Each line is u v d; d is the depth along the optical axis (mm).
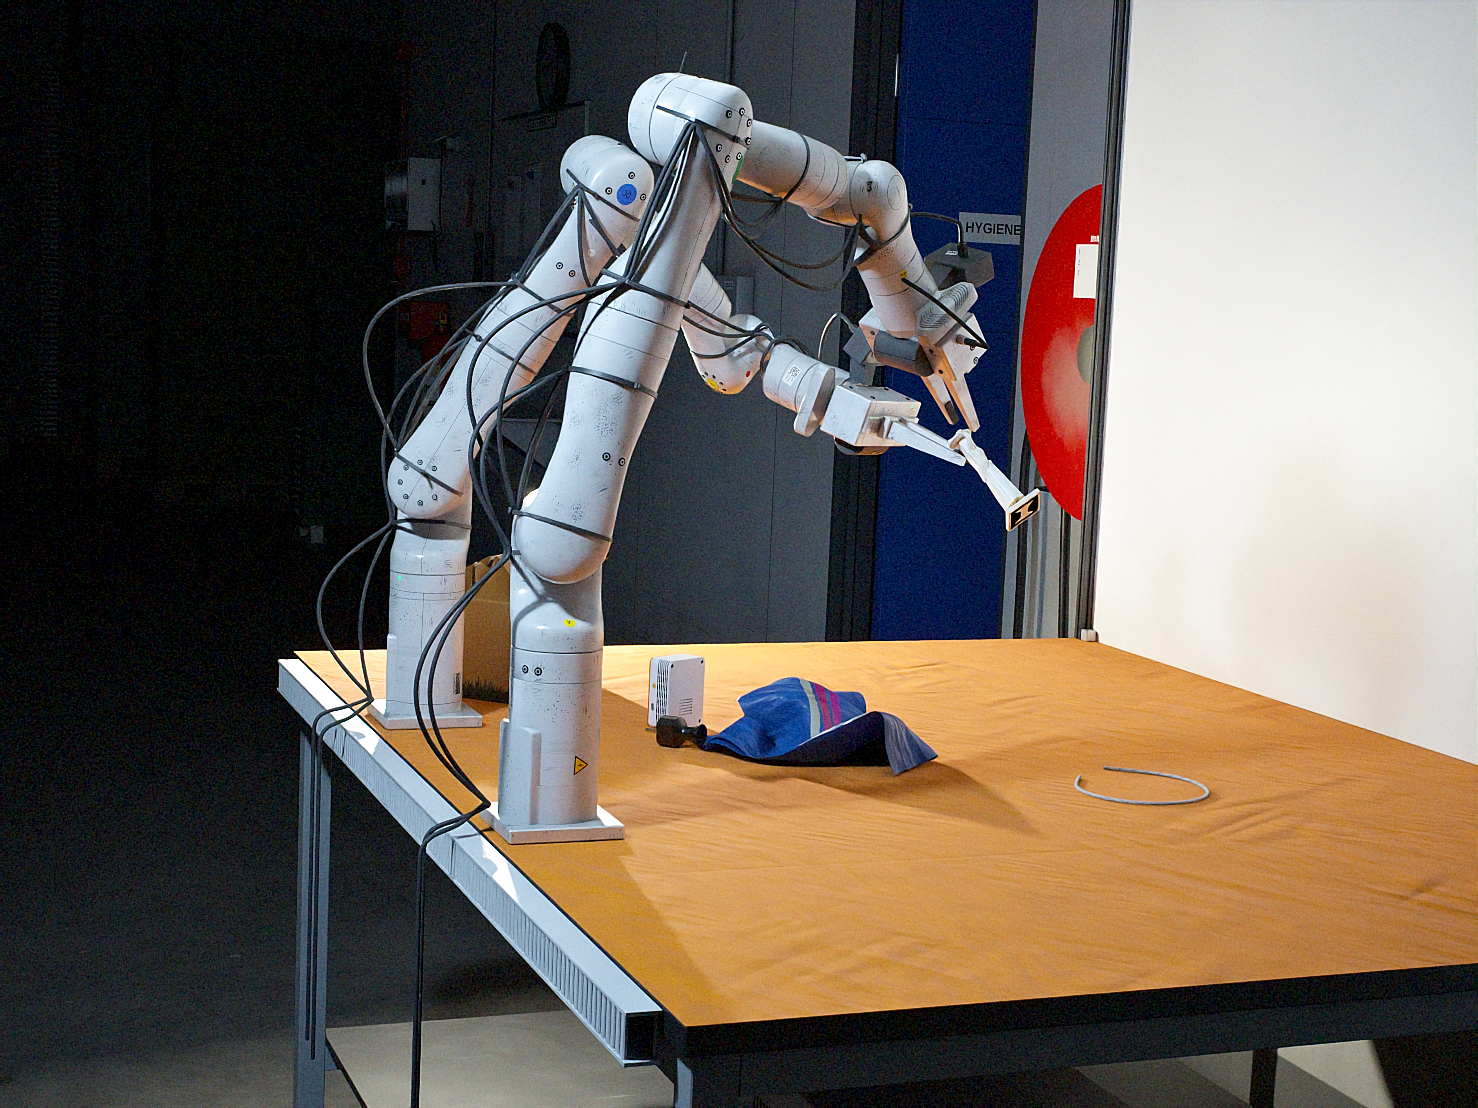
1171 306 3489
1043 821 2428
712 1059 1735
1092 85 4328
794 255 5784
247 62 12892
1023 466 4452
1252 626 3288
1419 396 2933
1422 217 2926
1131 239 3599
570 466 2205
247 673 7494
